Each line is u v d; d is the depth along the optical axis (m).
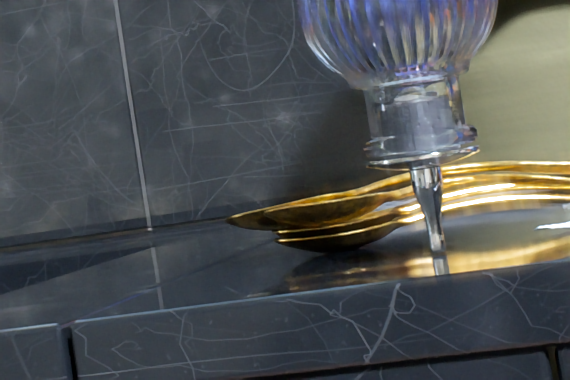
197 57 1.036
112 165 1.050
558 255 0.407
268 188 1.019
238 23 1.030
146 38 1.047
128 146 1.047
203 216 1.031
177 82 1.039
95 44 1.057
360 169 1.003
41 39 1.068
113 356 0.425
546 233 0.487
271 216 0.536
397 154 0.466
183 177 1.036
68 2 1.063
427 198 0.468
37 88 1.067
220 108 1.031
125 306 0.453
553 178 0.555
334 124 1.009
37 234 1.062
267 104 1.022
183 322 0.420
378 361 0.405
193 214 1.033
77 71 1.059
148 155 1.043
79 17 1.061
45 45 1.067
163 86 1.042
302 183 1.013
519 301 0.396
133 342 0.423
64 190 1.058
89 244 0.967
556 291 0.393
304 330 0.410
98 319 0.428
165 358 0.421
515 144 0.771
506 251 0.443
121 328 0.424
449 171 0.552
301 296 0.412
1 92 1.074
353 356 0.407
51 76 1.064
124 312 0.433
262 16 1.025
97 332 0.426
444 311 0.401
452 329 0.400
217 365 0.417
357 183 1.003
